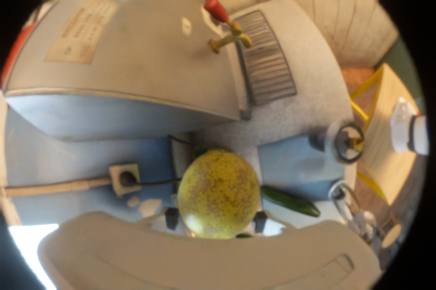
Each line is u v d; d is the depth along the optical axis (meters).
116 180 0.236
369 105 0.453
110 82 0.061
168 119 0.154
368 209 0.402
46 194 0.096
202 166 0.093
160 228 0.088
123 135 0.222
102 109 0.076
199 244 0.055
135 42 0.073
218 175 0.085
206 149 0.451
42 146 0.107
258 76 0.323
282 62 0.264
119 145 0.292
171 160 0.434
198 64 0.142
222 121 0.220
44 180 0.100
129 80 0.073
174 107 0.111
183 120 0.173
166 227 0.095
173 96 0.107
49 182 0.112
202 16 0.168
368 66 0.351
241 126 0.369
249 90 0.346
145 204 0.327
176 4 0.112
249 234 0.357
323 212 0.219
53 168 0.129
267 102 0.304
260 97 0.313
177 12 0.114
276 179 0.310
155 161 0.382
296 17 0.208
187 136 0.480
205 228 0.081
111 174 0.238
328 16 0.198
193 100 0.128
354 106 0.509
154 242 0.051
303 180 0.265
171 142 0.425
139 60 0.079
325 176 0.227
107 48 0.055
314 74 0.228
